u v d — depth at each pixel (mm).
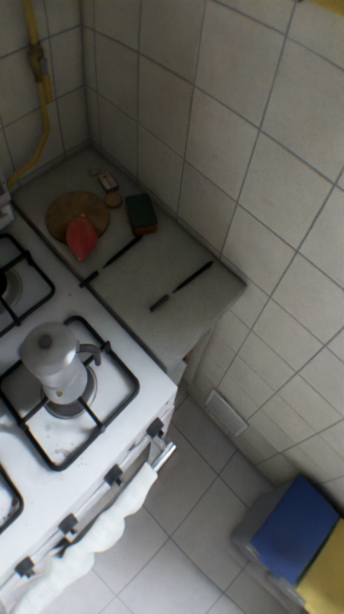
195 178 748
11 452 611
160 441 775
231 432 1464
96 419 612
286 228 641
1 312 733
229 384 1210
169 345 724
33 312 742
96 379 688
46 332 521
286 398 980
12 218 848
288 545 1006
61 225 831
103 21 662
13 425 633
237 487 1441
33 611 596
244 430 1345
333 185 525
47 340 499
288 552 995
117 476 646
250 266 775
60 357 507
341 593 943
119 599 1202
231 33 492
